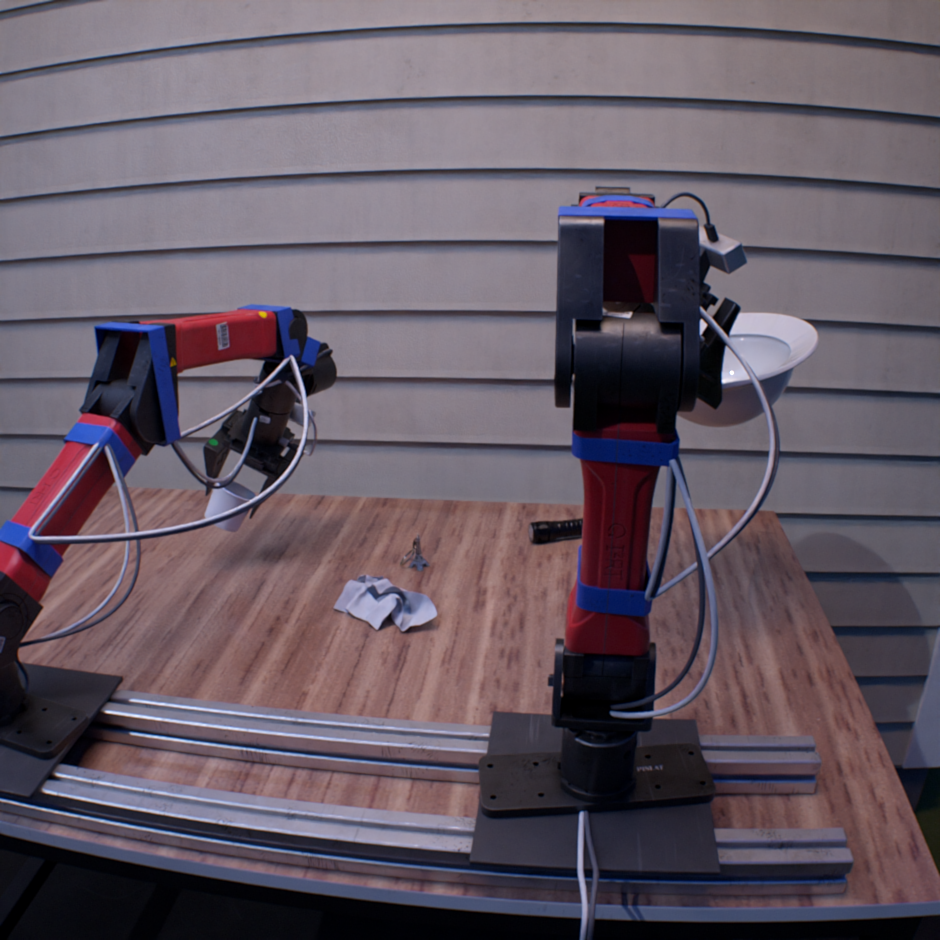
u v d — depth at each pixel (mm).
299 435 1507
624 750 661
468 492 1508
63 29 1296
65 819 705
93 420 852
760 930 640
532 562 1197
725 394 911
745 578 1133
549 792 686
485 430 1464
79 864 724
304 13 1251
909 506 1414
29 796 681
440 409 1463
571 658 646
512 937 1472
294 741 788
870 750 785
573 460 1469
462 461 1494
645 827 654
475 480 1500
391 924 1506
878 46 1163
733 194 1278
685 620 1040
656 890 637
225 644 1007
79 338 1499
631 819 664
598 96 1254
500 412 1452
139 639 1014
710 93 1221
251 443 1125
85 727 776
